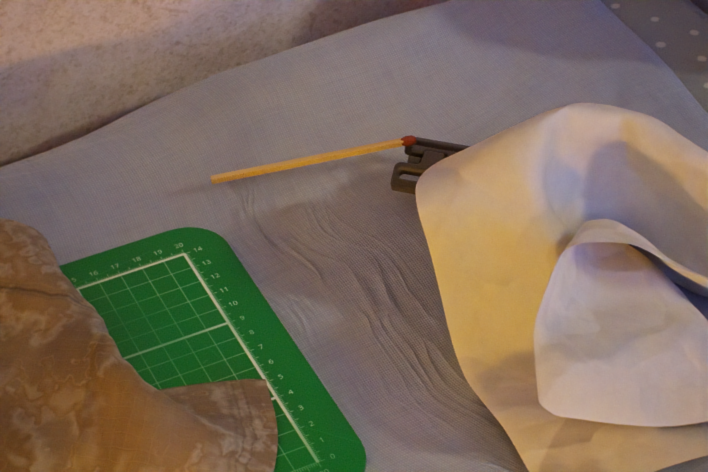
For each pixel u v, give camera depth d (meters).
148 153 0.935
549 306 0.774
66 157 0.932
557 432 0.777
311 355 0.828
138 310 0.848
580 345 0.772
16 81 0.988
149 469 0.764
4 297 0.843
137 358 0.826
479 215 0.810
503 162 0.810
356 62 0.981
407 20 1.006
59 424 0.788
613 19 1.008
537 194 0.805
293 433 0.790
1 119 0.997
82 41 0.994
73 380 0.797
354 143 0.938
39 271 0.847
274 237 0.887
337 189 0.911
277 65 0.979
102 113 1.026
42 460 0.777
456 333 0.821
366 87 0.969
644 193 0.844
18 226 0.872
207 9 1.021
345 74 0.975
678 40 0.995
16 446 0.783
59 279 0.843
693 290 0.843
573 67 0.979
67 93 1.008
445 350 0.828
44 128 1.013
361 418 0.799
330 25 1.068
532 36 0.999
